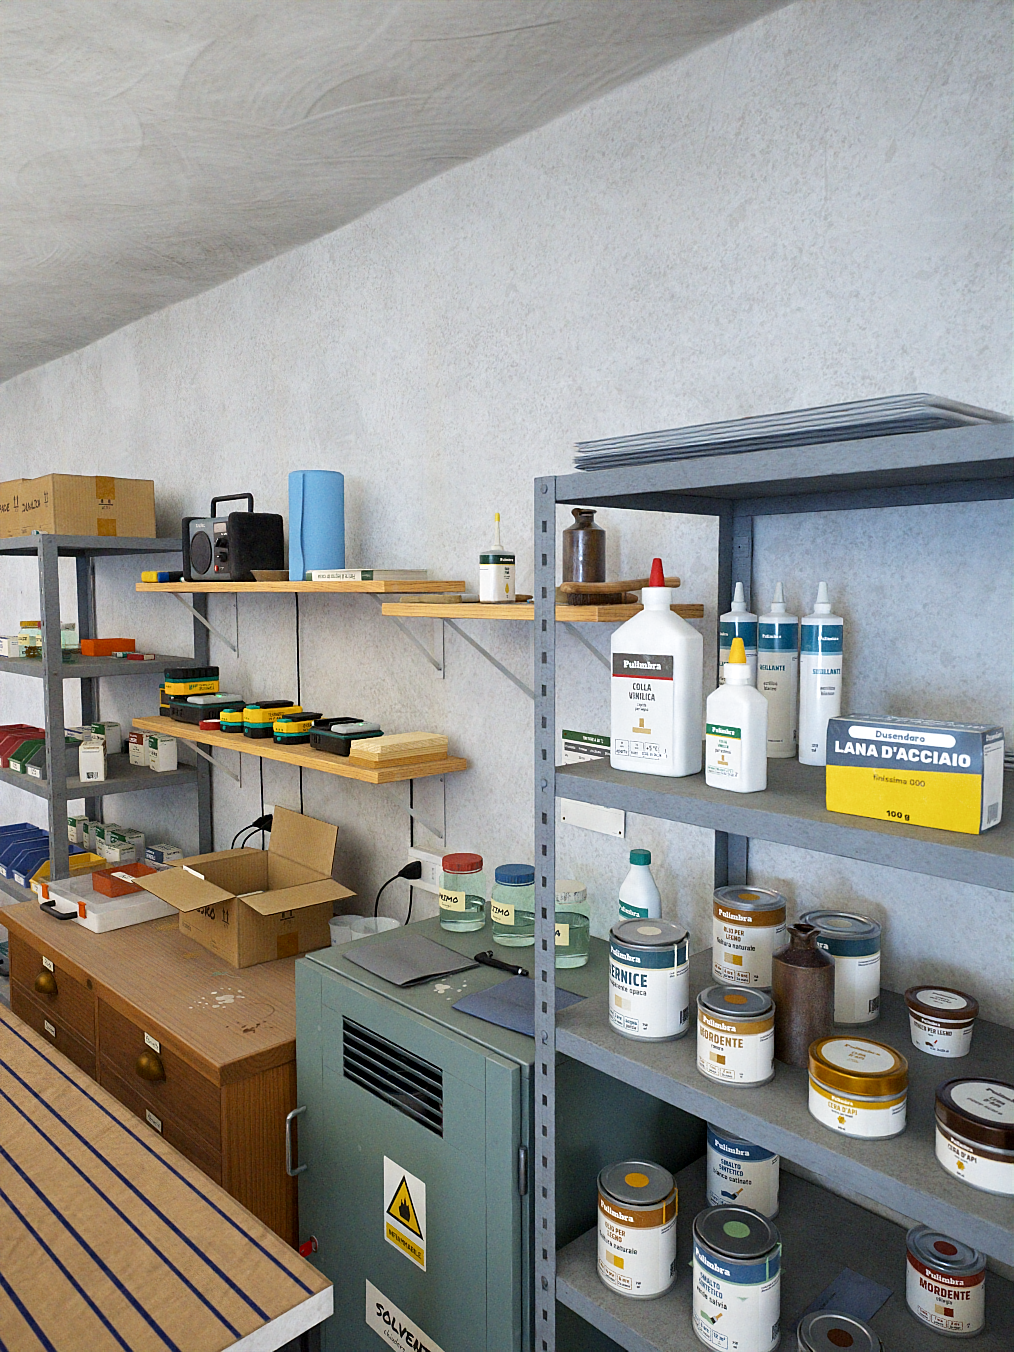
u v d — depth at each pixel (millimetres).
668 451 1119
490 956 1668
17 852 2991
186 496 2850
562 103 1686
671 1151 1526
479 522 1947
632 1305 1227
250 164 1915
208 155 1872
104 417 3235
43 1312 1080
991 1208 895
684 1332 1184
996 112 1227
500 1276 1335
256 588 2151
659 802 1112
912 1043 1210
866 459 915
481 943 1742
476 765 1993
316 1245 1672
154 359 2930
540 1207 1288
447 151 1872
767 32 1439
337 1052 1599
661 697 1191
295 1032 1740
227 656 2724
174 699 2534
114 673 2617
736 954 1363
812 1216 1397
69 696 3601
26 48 1512
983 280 1248
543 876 1271
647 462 1143
